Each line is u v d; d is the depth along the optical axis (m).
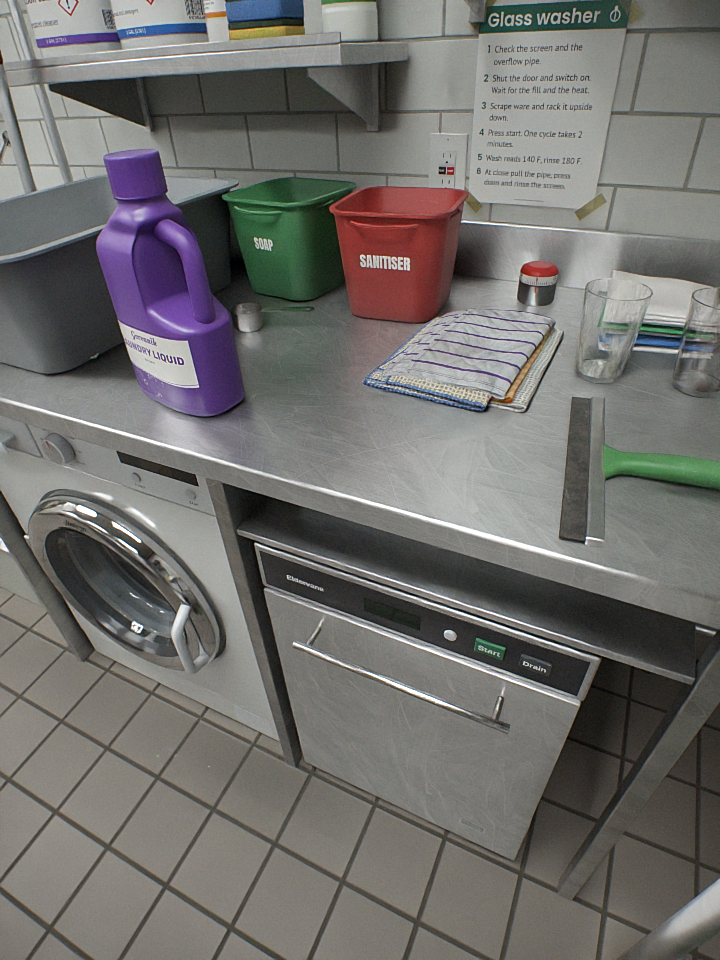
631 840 1.065
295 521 0.755
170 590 0.915
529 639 0.624
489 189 0.954
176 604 0.929
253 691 1.126
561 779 1.164
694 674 0.548
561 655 0.615
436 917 0.984
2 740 1.281
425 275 0.819
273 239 0.913
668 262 0.886
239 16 0.735
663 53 0.753
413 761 0.935
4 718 1.325
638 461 0.545
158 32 0.839
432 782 0.961
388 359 0.772
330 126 1.011
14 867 1.070
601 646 0.579
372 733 0.939
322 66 0.719
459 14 0.828
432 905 0.999
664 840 1.061
